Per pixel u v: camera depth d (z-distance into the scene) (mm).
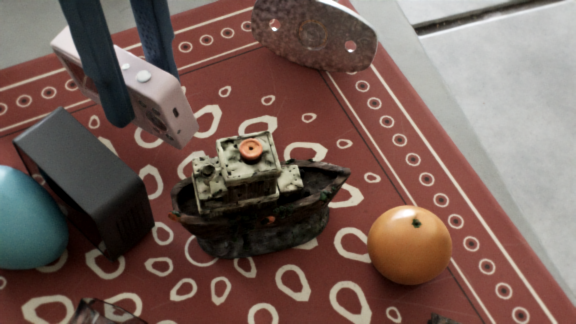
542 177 1347
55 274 410
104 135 466
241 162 358
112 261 408
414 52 523
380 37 530
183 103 397
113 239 390
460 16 1582
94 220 363
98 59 355
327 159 465
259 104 487
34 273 409
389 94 499
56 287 405
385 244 388
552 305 417
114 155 383
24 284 405
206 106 484
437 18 1568
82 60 366
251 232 409
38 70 493
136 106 401
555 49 1536
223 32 523
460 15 1581
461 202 453
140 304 403
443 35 1540
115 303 402
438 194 455
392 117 488
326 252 428
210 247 414
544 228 1285
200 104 485
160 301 404
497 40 1541
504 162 1361
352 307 409
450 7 1589
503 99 1449
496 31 1556
